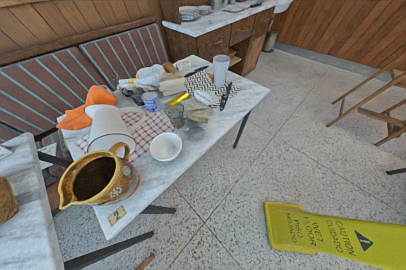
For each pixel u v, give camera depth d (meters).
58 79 0.808
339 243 0.491
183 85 0.676
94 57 0.871
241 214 0.991
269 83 1.971
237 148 1.328
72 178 0.309
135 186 0.386
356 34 1.840
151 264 0.842
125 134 0.417
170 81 0.626
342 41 1.972
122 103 0.665
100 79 0.960
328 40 2.067
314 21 2.047
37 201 0.403
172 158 0.407
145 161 0.472
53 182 0.818
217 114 0.601
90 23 0.818
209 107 0.599
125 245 0.623
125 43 0.948
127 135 0.420
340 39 1.974
